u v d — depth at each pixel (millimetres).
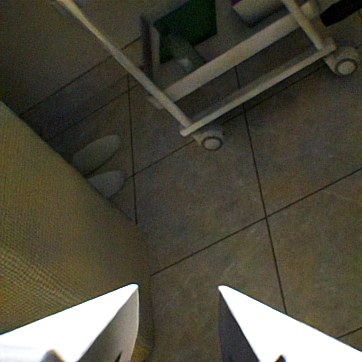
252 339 134
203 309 1628
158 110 2109
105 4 2133
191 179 1875
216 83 2024
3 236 1359
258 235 1651
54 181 1592
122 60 1675
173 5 2006
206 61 1799
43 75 2285
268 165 1748
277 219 1644
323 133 1702
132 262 1727
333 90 1757
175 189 1890
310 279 1510
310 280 1509
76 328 138
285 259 1573
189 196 1846
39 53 2229
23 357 103
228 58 1720
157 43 1964
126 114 2189
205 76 1750
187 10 1938
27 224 1439
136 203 1948
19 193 1462
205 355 1559
